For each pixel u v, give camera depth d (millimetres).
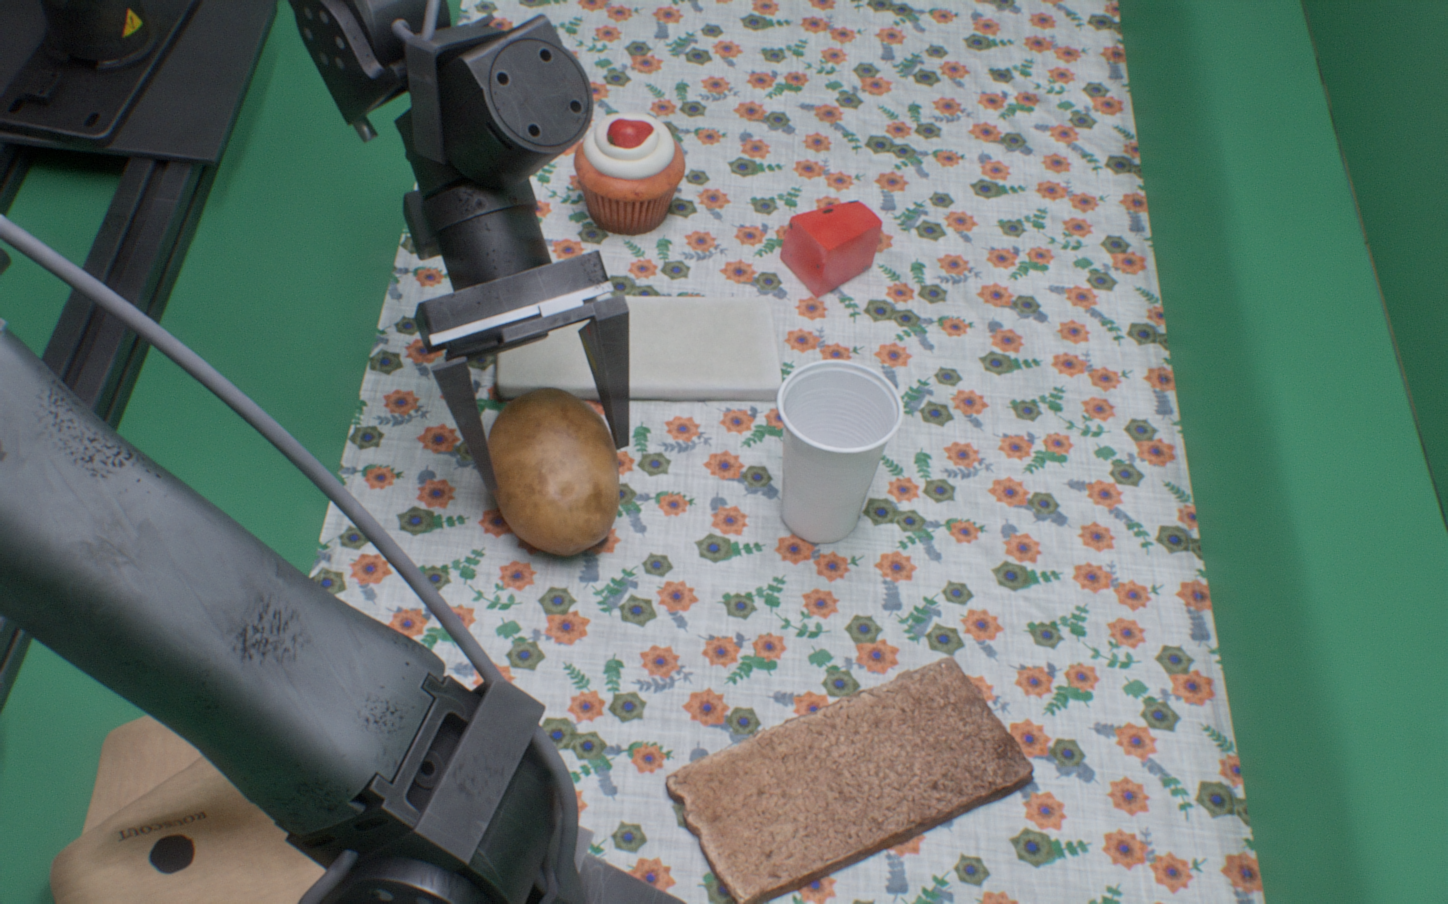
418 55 822
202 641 489
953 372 1098
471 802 520
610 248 1152
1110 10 1372
